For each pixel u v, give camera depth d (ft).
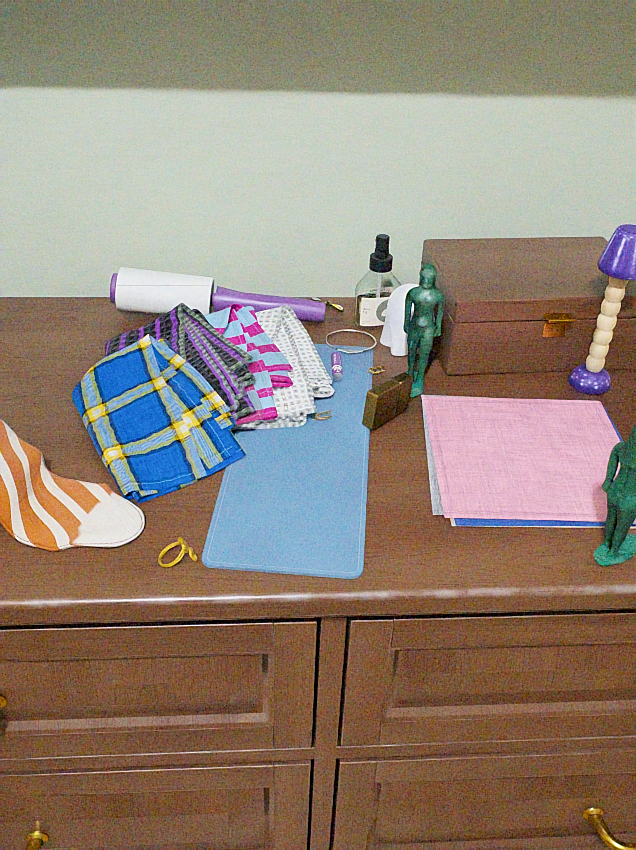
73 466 2.312
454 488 2.263
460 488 2.264
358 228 3.160
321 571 1.999
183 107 2.861
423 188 3.083
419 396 2.657
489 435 2.470
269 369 2.548
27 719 2.275
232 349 2.560
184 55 2.764
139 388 2.446
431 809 2.635
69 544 2.039
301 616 2.030
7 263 3.155
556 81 2.887
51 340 2.873
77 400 2.498
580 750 2.507
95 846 2.641
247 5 2.688
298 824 2.631
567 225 3.205
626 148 3.042
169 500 2.208
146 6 2.672
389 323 2.819
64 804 2.516
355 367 2.772
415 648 2.166
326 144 2.966
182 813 2.563
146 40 2.730
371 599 1.964
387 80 2.851
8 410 2.522
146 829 2.600
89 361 2.768
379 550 2.078
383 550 2.078
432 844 2.799
